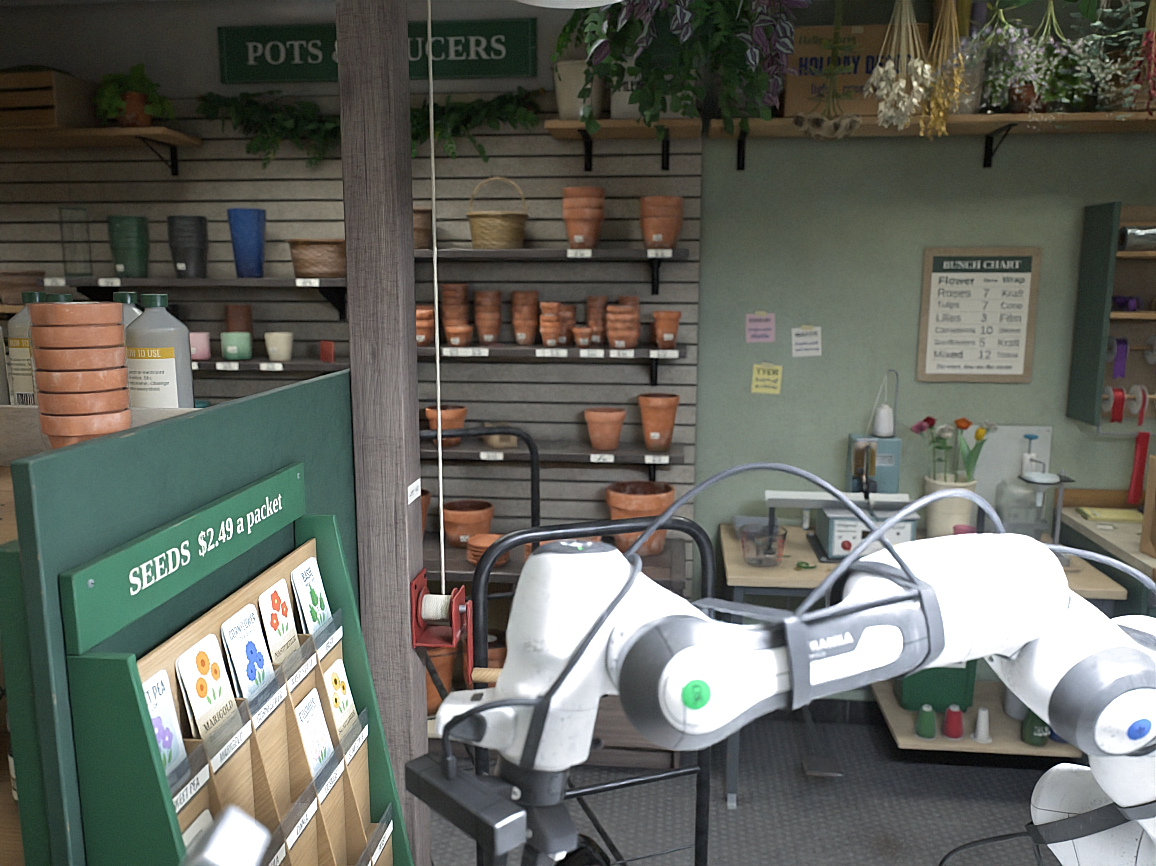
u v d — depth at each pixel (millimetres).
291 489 1274
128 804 848
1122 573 2893
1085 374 3207
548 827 751
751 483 3542
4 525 958
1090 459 3392
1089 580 2908
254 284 3309
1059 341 3334
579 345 3272
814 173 3326
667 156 3346
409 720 1626
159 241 3619
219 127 3509
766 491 3219
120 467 908
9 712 834
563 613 747
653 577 3121
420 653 1661
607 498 3377
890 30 2960
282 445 1280
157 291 3646
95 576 846
